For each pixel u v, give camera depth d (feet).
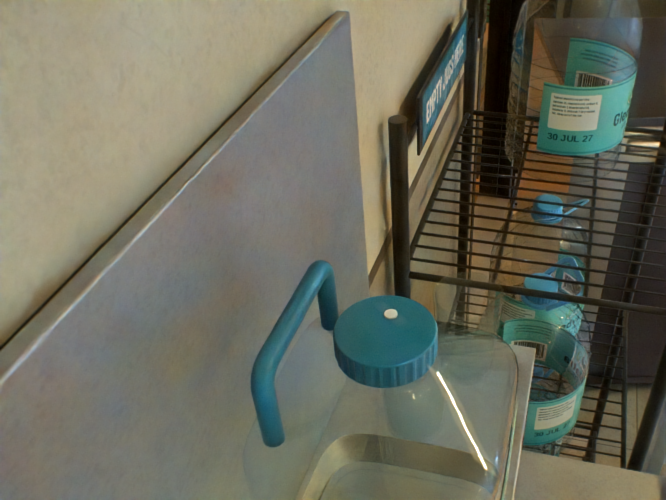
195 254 1.264
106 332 1.039
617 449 6.130
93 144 1.028
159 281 1.160
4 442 0.868
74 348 0.973
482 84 10.308
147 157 1.165
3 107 0.856
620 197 5.157
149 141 1.164
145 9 1.103
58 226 0.981
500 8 7.730
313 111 1.736
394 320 1.334
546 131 3.372
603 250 5.472
